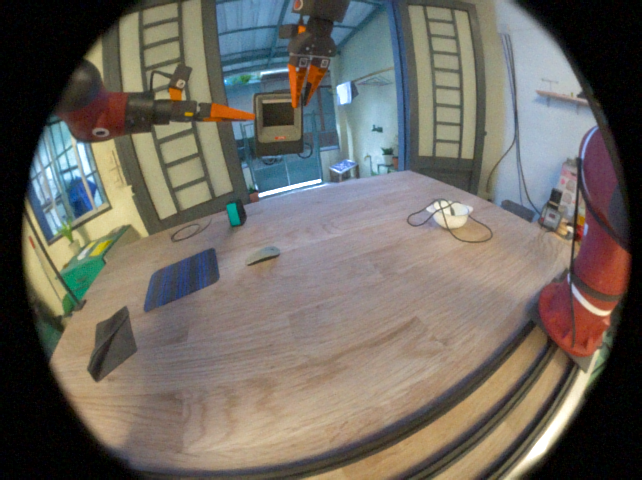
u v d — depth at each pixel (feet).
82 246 3.030
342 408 0.832
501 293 1.236
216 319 1.390
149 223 3.113
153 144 2.714
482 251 1.681
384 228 2.238
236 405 0.852
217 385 0.948
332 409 0.832
